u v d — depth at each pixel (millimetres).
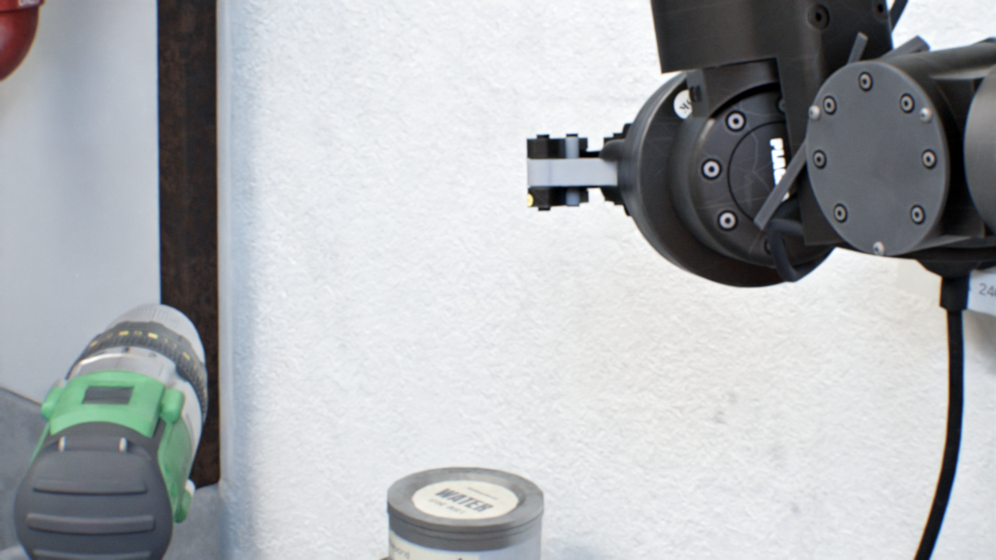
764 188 812
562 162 930
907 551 1215
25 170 1627
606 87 1285
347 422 1465
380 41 1387
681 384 1290
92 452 913
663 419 1303
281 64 1444
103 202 1579
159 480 915
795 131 790
